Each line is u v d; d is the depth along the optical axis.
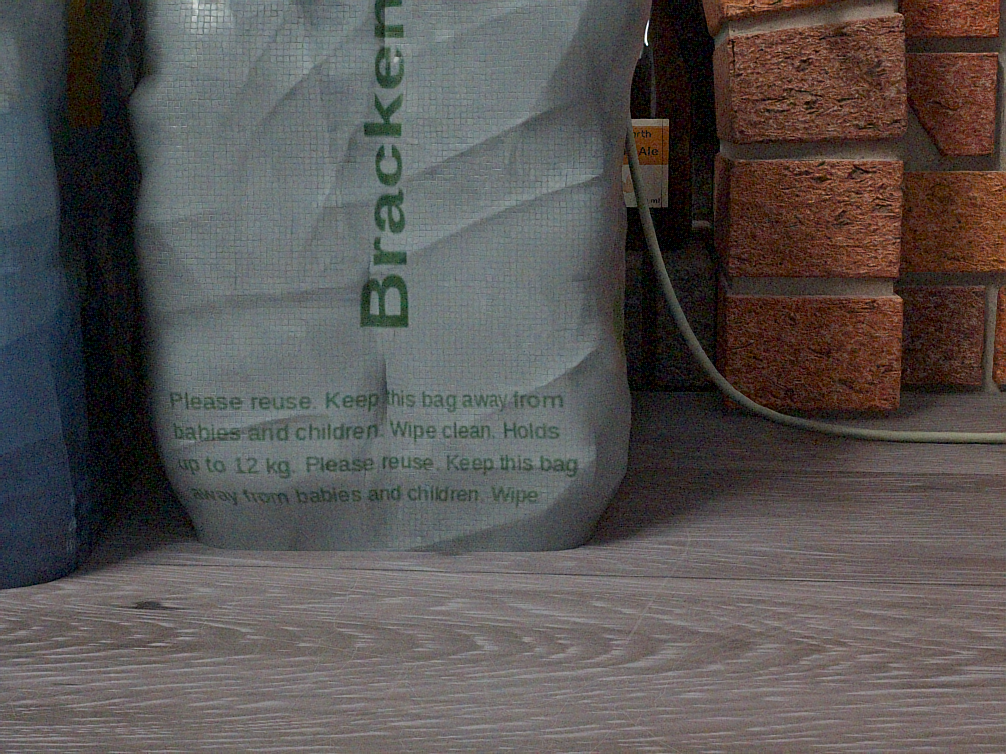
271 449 0.625
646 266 1.038
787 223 0.902
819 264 0.904
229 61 0.598
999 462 0.804
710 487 0.751
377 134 0.619
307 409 0.624
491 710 0.468
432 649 0.522
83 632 0.541
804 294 0.914
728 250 0.910
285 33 0.607
